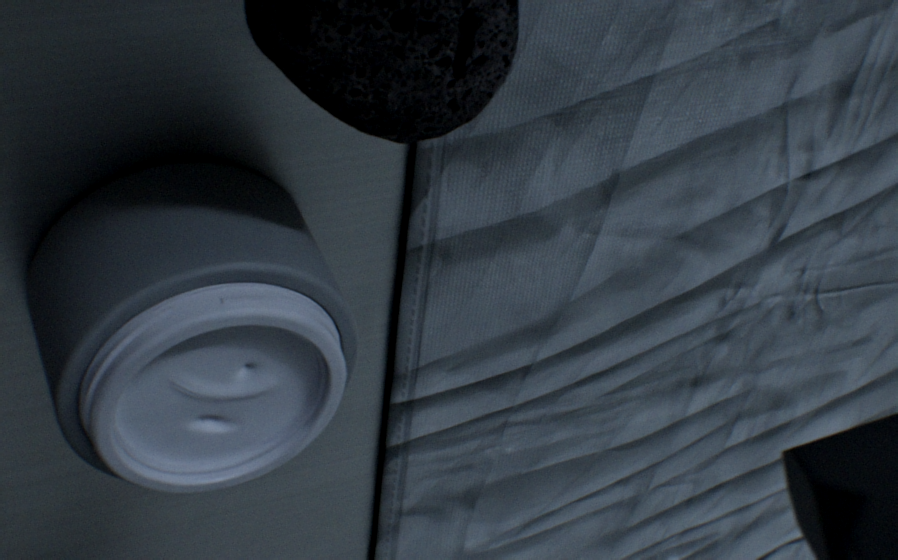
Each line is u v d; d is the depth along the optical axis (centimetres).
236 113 28.4
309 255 28.0
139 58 26.6
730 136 34.5
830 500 5.5
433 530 41.4
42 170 27.4
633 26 30.8
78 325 26.1
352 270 32.9
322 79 24.1
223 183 28.3
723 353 41.1
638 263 36.5
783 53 33.3
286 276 26.8
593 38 30.5
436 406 37.3
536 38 29.9
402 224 32.5
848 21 33.5
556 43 30.2
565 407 39.6
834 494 5.4
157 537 36.8
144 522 36.1
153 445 28.2
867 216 39.3
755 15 32.1
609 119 32.4
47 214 28.2
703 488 46.2
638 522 45.9
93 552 36.1
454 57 25.0
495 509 41.9
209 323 25.8
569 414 39.9
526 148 32.0
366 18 23.2
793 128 35.3
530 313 36.1
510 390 38.1
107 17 25.7
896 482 5.3
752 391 43.3
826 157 36.7
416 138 25.6
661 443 43.1
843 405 46.3
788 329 41.6
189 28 26.6
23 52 25.5
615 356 39.0
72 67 26.1
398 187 31.7
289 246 27.6
